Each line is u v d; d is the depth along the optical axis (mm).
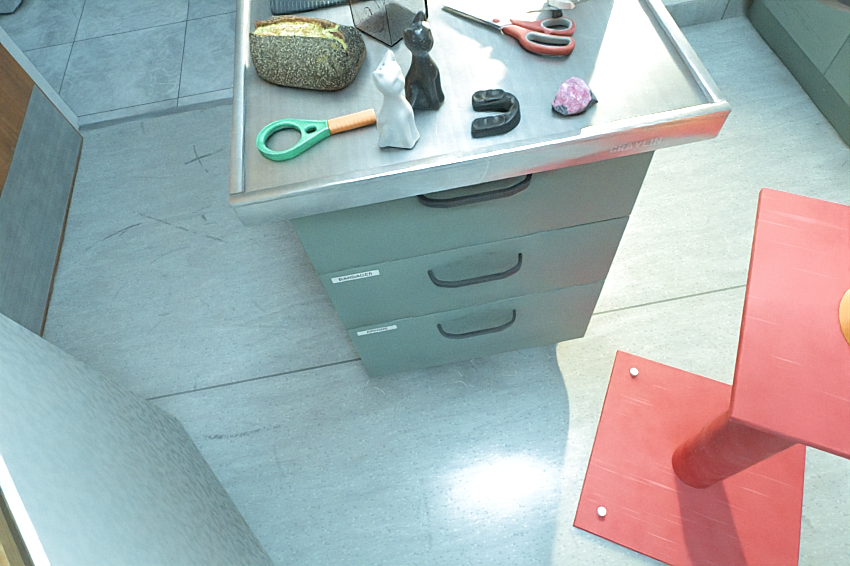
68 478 695
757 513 1169
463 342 1203
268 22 716
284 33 700
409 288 964
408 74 649
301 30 698
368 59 738
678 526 1171
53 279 1672
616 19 733
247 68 753
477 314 1096
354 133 669
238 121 689
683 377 1334
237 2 825
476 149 627
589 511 1202
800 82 1799
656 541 1160
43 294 1613
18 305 1505
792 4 1693
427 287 971
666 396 1314
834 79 1588
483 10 770
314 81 701
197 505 1052
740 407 586
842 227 686
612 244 950
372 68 728
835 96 1668
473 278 907
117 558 658
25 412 722
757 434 875
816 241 680
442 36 749
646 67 680
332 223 774
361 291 946
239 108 702
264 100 716
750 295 651
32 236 1616
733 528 1159
